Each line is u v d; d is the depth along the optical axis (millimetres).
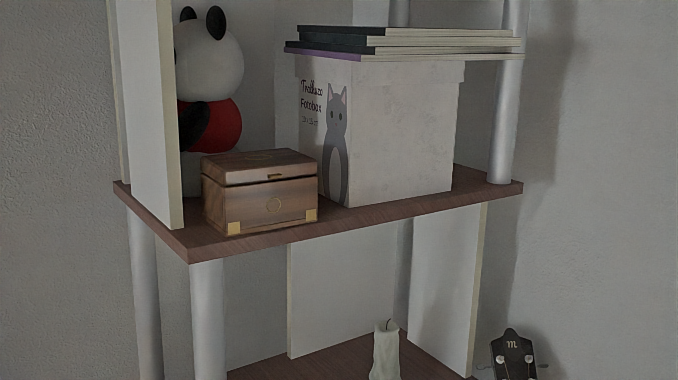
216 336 679
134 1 669
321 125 805
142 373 944
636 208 923
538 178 1044
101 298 1087
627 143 916
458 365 1081
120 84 820
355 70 721
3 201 941
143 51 667
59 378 1069
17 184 949
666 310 915
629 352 971
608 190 952
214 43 748
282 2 1202
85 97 988
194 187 775
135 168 769
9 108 917
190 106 755
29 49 917
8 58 901
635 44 883
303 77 823
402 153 799
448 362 1104
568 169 998
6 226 952
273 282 1356
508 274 1127
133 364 1163
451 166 855
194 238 653
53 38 936
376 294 1205
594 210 975
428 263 1112
